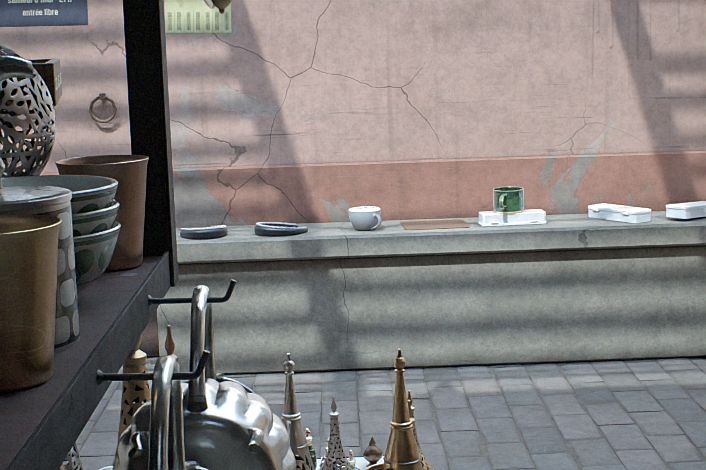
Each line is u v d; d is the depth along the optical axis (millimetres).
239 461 897
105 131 4226
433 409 3665
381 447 3343
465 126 4241
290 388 1533
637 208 4089
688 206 4029
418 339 4072
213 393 919
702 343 4088
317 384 3951
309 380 3995
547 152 4259
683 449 3242
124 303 888
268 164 4251
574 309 4065
